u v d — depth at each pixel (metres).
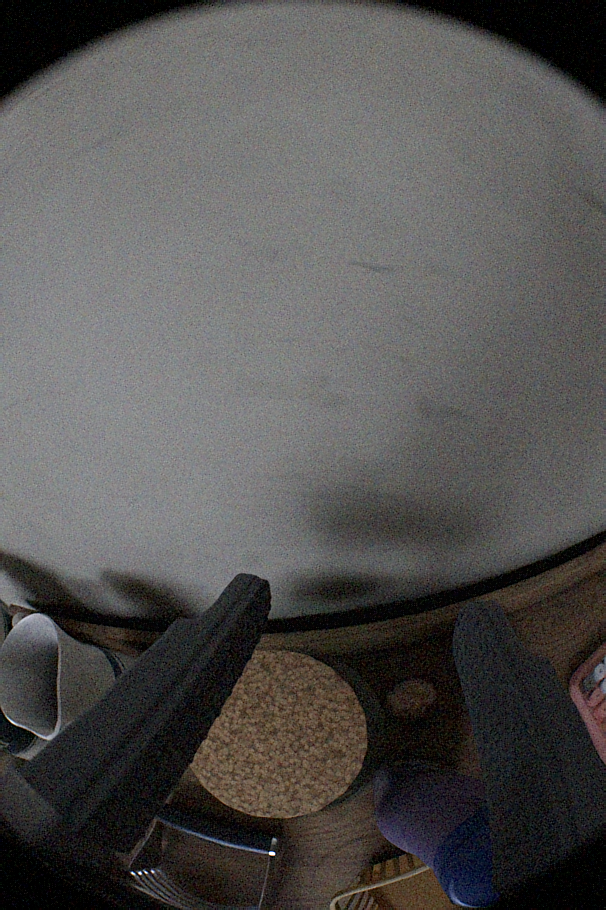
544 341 0.101
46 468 0.141
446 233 0.077
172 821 0.097
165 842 0.081
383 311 0.100
